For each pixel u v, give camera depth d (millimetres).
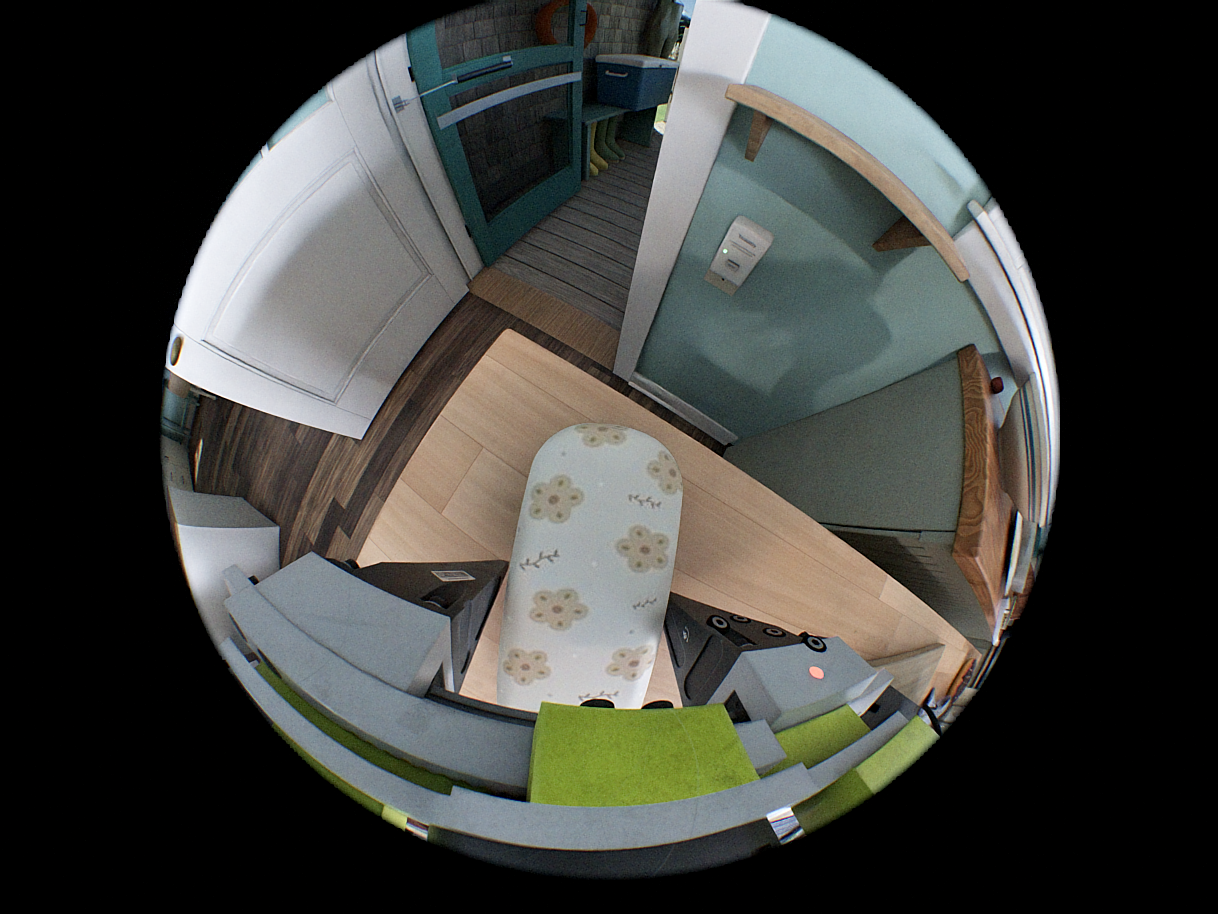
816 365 481
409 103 286
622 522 88
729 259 366
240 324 272
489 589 77
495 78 419
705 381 804
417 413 1004
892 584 125
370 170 385
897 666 95
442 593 59
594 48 660
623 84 874
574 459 91
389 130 344
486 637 106
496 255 1159
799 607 120
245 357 330
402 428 985
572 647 76
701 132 221
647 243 454
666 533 89
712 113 188
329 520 858
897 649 112
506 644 77
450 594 61
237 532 494
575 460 91
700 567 122
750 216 312
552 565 83
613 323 1160
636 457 93
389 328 833
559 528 86
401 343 932
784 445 675
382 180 443
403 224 622
